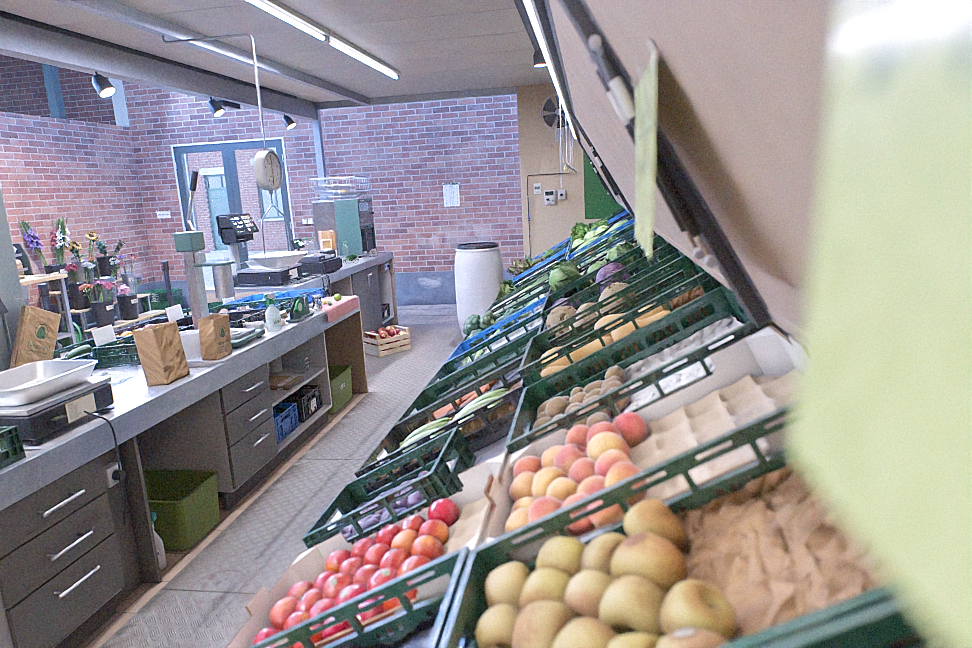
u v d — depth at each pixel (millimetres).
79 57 3818
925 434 110
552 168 6852
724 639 608
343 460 3736
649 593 722
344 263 6398
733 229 851
